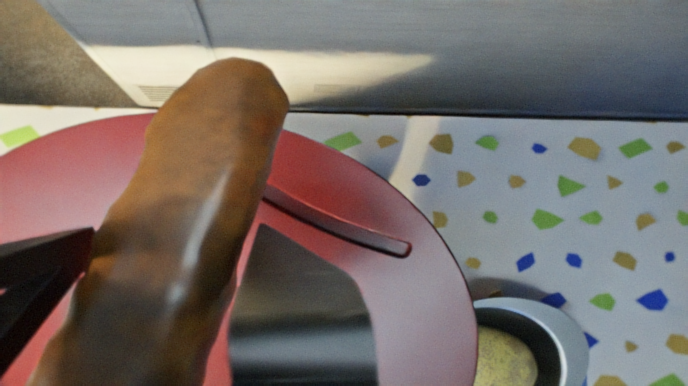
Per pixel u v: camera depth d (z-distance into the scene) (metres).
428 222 0.212
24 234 0.226
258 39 0.906
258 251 0.110
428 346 0.217
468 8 0.801
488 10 0.808
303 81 1.115
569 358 0.407
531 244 0.487
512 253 0.484
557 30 0.879
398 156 0.495
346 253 0.216
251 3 0.781
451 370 0.217
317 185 0.214
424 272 0.214
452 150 0.501
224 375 0.225
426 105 1.289
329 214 0.215
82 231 0.138
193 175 0.134
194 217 0.130
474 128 0.508
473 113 1.328
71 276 0.134
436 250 0.213
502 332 0.414
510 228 0.489
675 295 0.488
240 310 0.075
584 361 0.408
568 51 0.967
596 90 1.187
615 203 0.503
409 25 0.857
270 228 0.135
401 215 0.213
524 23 0.853
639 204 0.505
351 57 0.987
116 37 0.893
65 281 0.132
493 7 0.799
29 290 0.122
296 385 0.068
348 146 0.493
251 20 0.835
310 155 0.213
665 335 0.479
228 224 0.132
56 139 0.221
